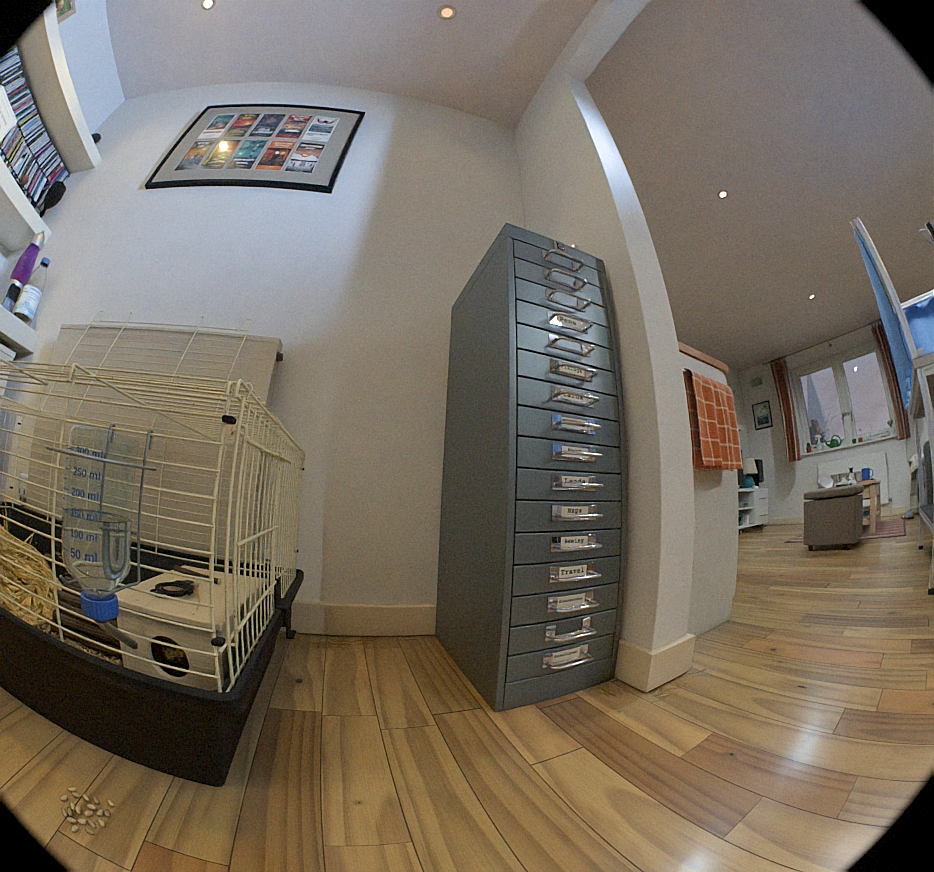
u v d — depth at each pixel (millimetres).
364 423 898
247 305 843
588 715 431
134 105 727
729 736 270
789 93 603
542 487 571
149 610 306
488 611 551
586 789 253
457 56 1002
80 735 121
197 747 182
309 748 316
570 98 893
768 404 3582
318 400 869
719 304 2694
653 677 476
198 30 539
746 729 267
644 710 413
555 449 591
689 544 575
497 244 705
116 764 127
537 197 1147
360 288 966
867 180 711
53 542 158
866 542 1086
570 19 731
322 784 251
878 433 2018
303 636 713
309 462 832
